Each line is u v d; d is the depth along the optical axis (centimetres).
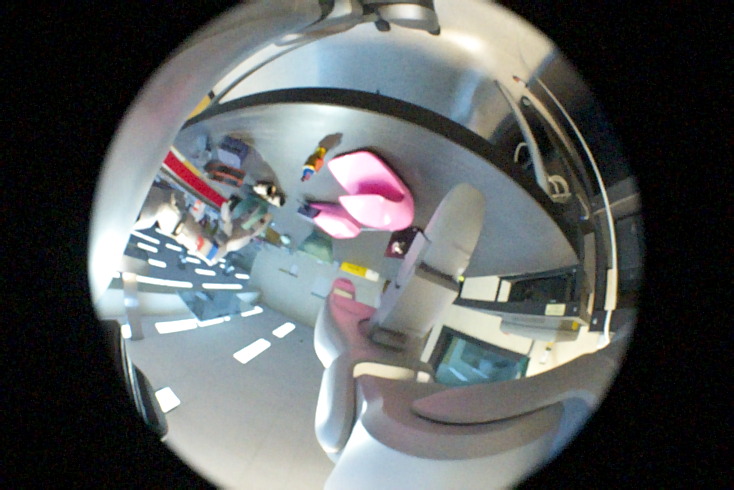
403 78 67.1
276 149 24.5
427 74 57.8
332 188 34.1
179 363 69.4
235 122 16.9
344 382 6.2
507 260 34.5
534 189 14.4
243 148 23.3
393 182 22.7
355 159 21.6
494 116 63.8
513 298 57.9
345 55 54.1
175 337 101.6
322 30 11.0
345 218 40.0
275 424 97.2
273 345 298.0
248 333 287.2
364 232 56.8
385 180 23.1
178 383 39.9
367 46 44.8
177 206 17.6
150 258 168.5
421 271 8.2
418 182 23.3
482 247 34.5
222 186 55.5
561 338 22.0
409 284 8.3
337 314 12.4
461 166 16.9
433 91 69.6
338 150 21.9
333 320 11.8
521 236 22.9
